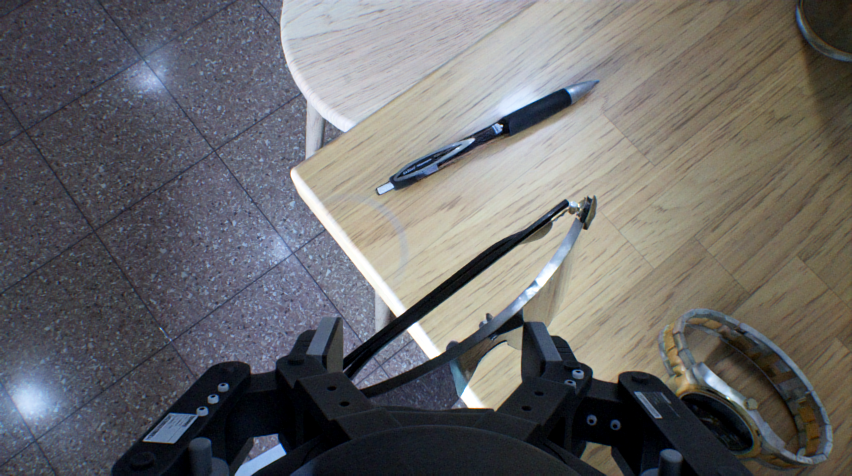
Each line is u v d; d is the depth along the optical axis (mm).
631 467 176
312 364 189
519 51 383
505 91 375
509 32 387
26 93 1538
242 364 188
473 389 323
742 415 284
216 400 165
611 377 327
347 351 1371
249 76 1565
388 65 738
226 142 1511
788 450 318
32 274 1406
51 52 1573
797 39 390
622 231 351
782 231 353
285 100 1548
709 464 143
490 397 322
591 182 359
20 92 1539
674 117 372
